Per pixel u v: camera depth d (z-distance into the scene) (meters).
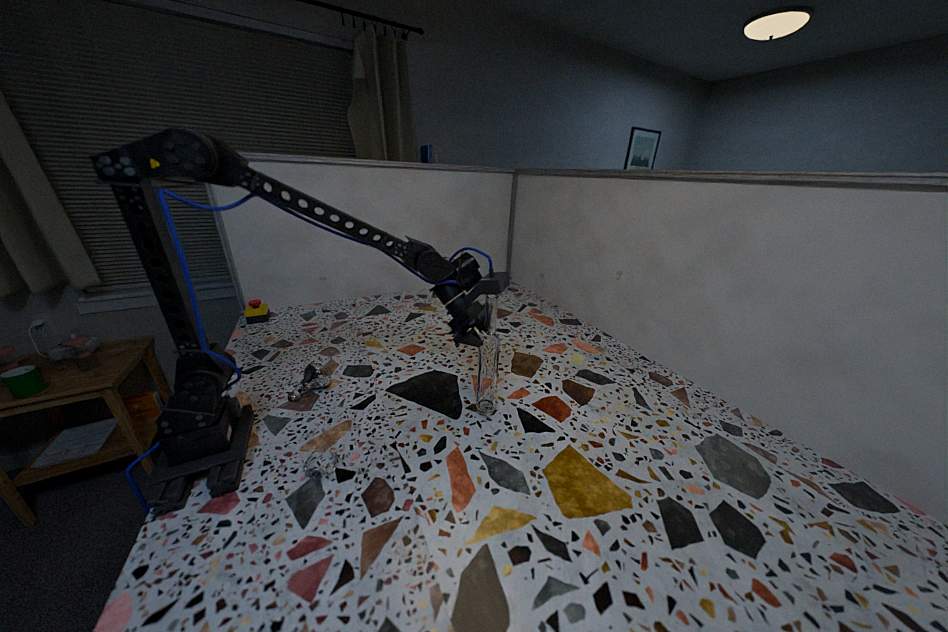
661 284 0.995
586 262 1.267
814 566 0.499
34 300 1.374
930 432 0.572
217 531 0.509
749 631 0.422
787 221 0.706
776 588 0.469
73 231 1.294
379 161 1.281
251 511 0.540
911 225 0.559
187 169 0.429
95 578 1.149
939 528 0.565
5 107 1.109
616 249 1.129
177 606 0.421
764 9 1.769
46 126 1.259
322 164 1.208
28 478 1.274
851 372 0.651
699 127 3.203
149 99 1.360
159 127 1.408
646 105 2.751
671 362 1.002
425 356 1.017
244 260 1.200
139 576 0.450
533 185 1.502
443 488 0.595
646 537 0.528
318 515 0.539
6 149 1.113
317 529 0.518
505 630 0.413
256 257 1.215
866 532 0.552
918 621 0.440
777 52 2.321
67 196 1.349
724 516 0.568
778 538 0.536
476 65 1.936
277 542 0.498
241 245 1.179
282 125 1.618
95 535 1.279
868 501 0.608
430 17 1.729
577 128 2.475
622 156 2.825
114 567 1.182
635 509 0.573
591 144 2.601
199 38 1.373
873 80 2.213
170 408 0.532
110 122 1.339
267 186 1.152
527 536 0.522
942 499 0.571
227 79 1.464
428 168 1.401
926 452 0.580
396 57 1.602
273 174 1.148
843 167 2.396
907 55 2.078
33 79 1.203
